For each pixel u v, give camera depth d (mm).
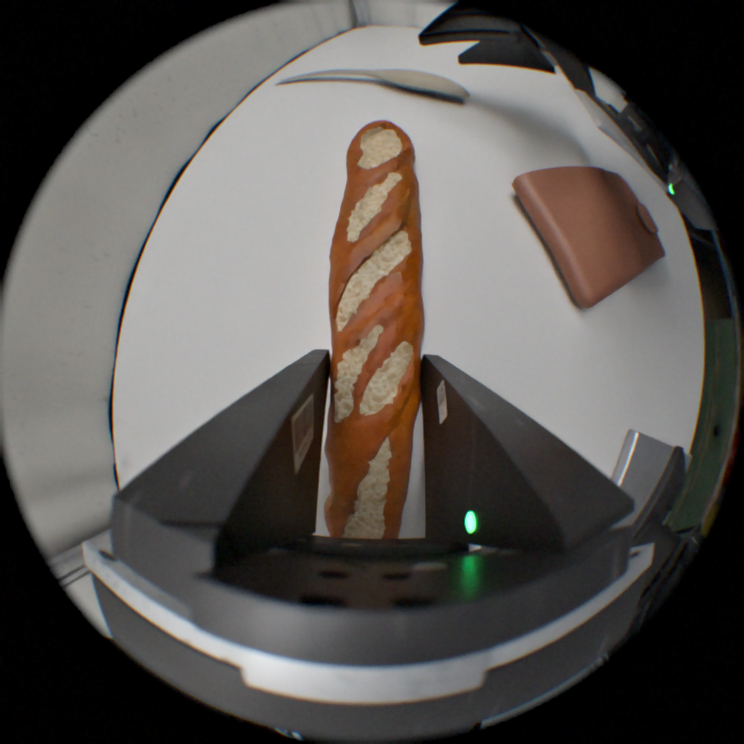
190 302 135
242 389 132
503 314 118
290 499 51
